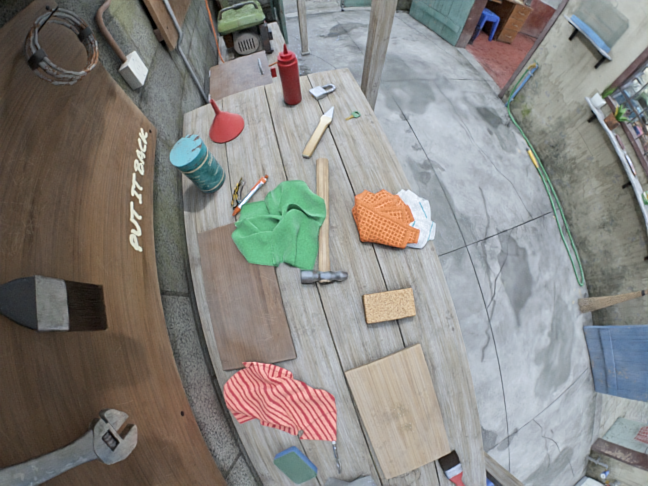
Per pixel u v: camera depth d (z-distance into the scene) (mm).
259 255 530
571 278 1347
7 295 67
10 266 89
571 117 1084
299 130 627
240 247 522
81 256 201
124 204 312
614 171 865
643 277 725
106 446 106
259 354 483
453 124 1626
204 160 474
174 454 221
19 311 77
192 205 575
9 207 90
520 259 1382
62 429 85
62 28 98
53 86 128
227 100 662
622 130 680
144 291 322
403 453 425
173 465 205
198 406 366
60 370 120
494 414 1138
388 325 513
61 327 119
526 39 2266
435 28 1933
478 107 1693
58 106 148
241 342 488
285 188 568
